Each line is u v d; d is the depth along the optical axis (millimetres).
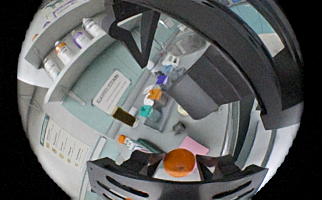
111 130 479
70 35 334
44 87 195
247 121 579
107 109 506
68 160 185
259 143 248
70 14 203
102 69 518
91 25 340
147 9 54
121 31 54
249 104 660
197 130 207
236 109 770
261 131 292
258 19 497
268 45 117
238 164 307
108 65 551
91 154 341
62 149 191
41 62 162
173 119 292
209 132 179
